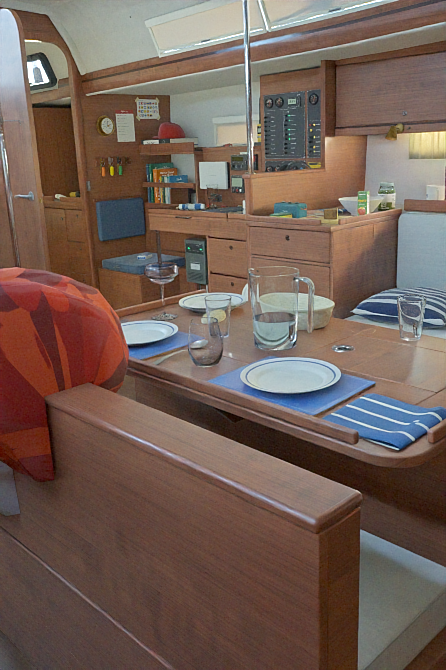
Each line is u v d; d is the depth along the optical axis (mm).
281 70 3660
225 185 4170
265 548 875
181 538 1016
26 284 1197
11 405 1189
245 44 2936
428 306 2637
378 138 3618
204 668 1052
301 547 824
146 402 2010
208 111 4523
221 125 4422
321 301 1869
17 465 1268
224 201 4272
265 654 927
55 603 1432
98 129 4400
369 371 1447
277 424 1225
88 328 1279
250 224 3084
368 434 1130
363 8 2702
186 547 1012
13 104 3223
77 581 1325
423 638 1127
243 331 1795
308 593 834
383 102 3219
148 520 1075
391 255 3118
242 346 1663
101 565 1233
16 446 1214
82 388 1260
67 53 4157
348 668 906
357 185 3680
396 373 1427
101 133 4420
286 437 1603
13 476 1436
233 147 4106
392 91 3173
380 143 3614
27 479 1393
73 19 3958
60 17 4007
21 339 1183
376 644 1033
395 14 2597
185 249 4253
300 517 806
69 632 1412
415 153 3404
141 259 4459
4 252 3647
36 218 3308
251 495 864
